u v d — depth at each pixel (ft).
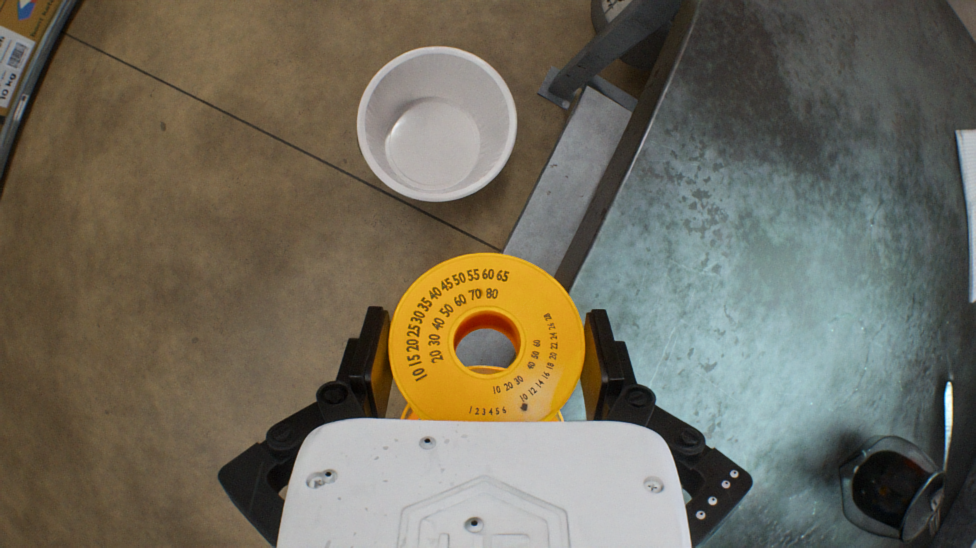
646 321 0.958
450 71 3.201
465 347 3.333
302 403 3.772
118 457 3.546
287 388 3.748
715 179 0.960
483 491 0.374
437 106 3.754
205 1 3.422
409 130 3.739
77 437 3.466
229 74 3.515
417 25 3.698
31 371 3.351
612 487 0.378
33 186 3.265
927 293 1.094
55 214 3.331
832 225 1.014
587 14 3.871
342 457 0.399
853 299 1.039
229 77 3.517
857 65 1.006
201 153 3.530
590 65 3.033
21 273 3.290
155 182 3.484
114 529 3.557
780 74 0.970
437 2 3.704
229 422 3.694
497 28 3.783
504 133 3.103
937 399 1.145
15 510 3.321
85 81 3.289
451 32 3.738
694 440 0.485
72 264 3.393
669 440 0.492
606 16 3.569
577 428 0.431
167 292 3.558
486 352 3.354
